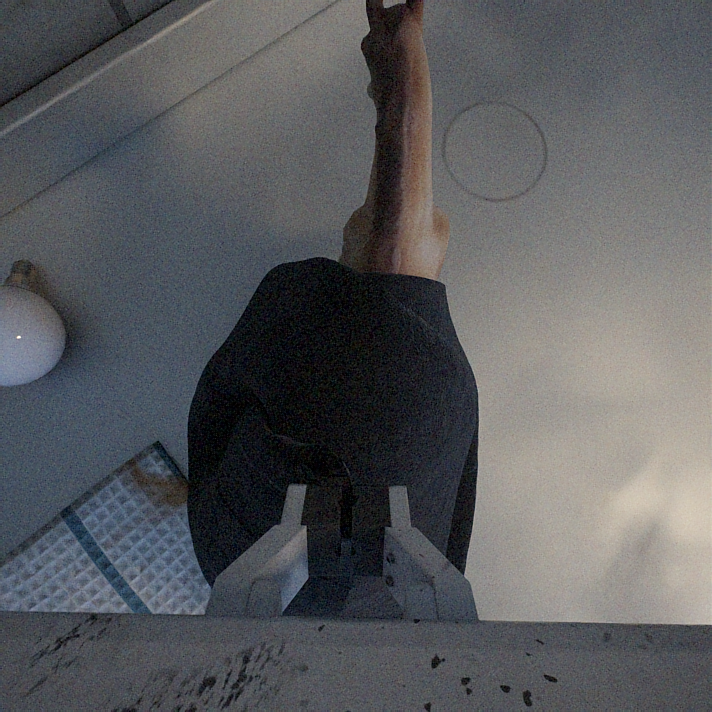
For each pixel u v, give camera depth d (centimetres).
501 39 31.8
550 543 28.3
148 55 26.1
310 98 30.8
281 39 31.2
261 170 30.1
